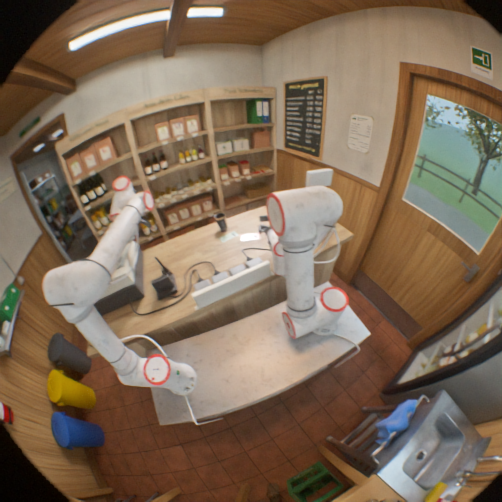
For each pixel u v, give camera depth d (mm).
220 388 585
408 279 1255
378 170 1111
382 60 562
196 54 1046
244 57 1306
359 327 768
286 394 1160
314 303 599
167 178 1870
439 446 236
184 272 926
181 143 1703
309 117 1404
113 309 706
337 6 343
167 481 440
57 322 984
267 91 1510
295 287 543
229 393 572
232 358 686
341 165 1397
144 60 798
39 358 481
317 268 1276
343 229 1190
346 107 1045
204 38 858
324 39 729
